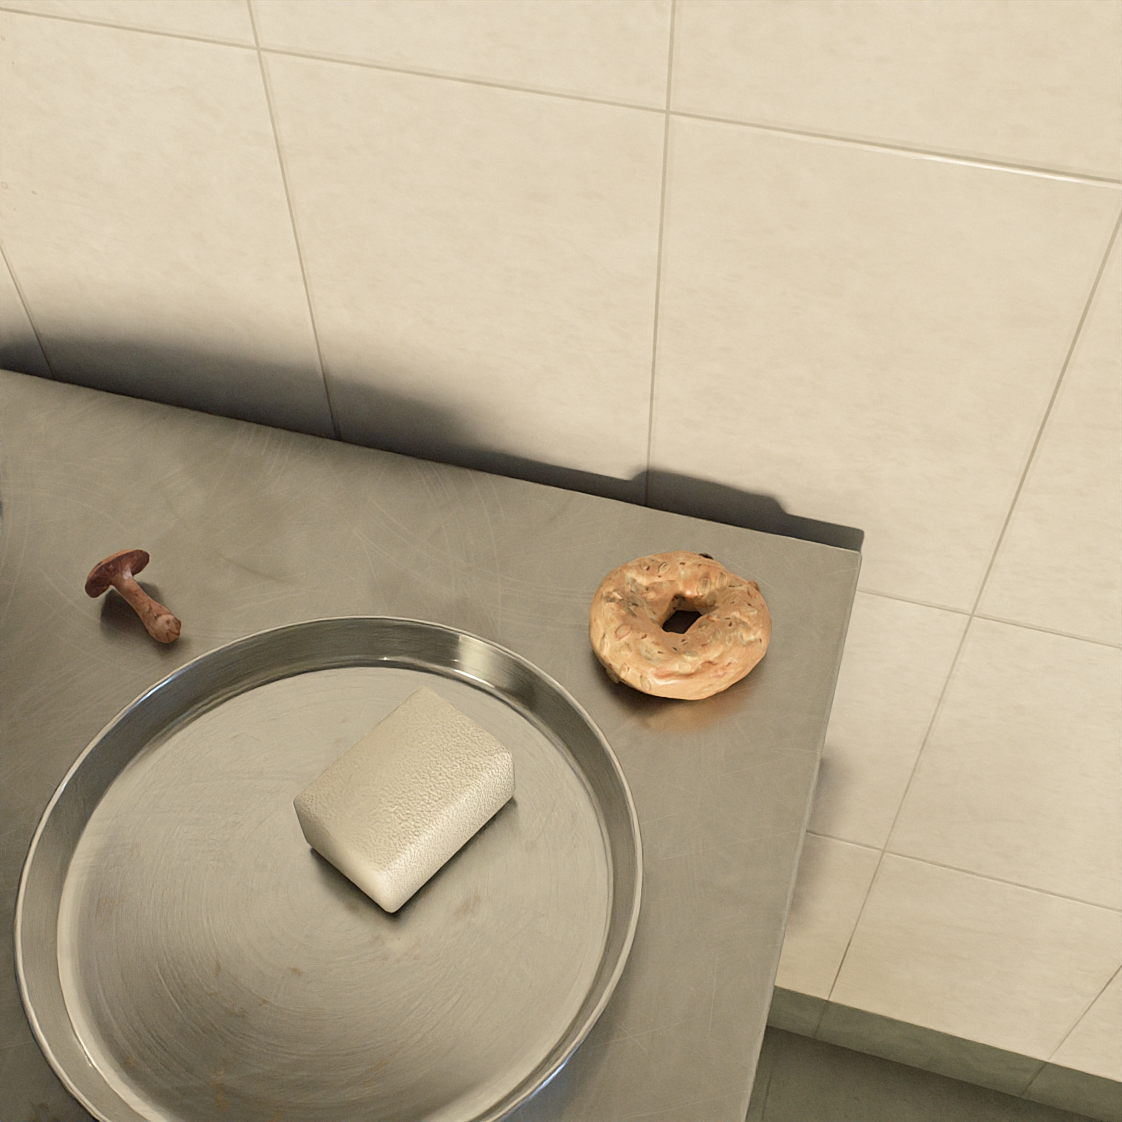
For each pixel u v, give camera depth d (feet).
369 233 2.281
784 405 2.301
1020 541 2.380
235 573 2.391
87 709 2.202
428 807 1.920
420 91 2.036
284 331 2.528
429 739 1.996
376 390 2.578
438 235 2.240
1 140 2.369
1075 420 2.143
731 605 2.214
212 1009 1.868
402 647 2.238
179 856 2.023
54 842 1.985
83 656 2.273
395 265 2.319
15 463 2.575
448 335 2.409
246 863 2.015
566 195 2.102
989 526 2.375
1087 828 2.987
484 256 2.245
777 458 2.401
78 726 2.180
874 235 1.994
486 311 2.338
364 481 2.538
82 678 2.243
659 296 2.200
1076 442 2.176
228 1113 1.776
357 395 2.605
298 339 2.533
